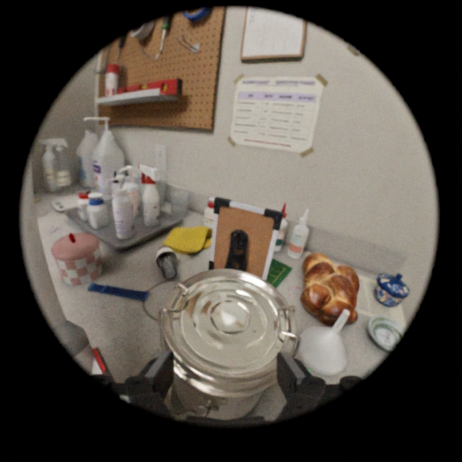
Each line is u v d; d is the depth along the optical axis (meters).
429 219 0.414
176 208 0.820
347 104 0.448
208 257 0.512
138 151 0.911
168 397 0.189
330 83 0.451
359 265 0.534
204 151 0.716
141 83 0.747
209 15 0.515
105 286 0.361
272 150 0.587
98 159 0.822
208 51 0.564
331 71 0.440
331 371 0.246
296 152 0.551
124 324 0.296
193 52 0.589
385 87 0.384
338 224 0.551
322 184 0.542
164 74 0.676
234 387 0.118
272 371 0.126
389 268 0.490
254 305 0.195
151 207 0.599
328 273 0.407
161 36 0.629
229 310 0.185
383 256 0.492
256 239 0.373
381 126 0.423
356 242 0.522
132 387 0.071
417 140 0.382
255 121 0.584
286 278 0.467
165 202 0.874
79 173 0.953
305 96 0.491
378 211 0.484
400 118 0.390
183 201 0.826
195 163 0.754
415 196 0.423
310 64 0.459
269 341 0.157
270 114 0.554
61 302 0.304
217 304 0.190
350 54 0.397
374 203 0.484
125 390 0.073
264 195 0.645
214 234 0.409
